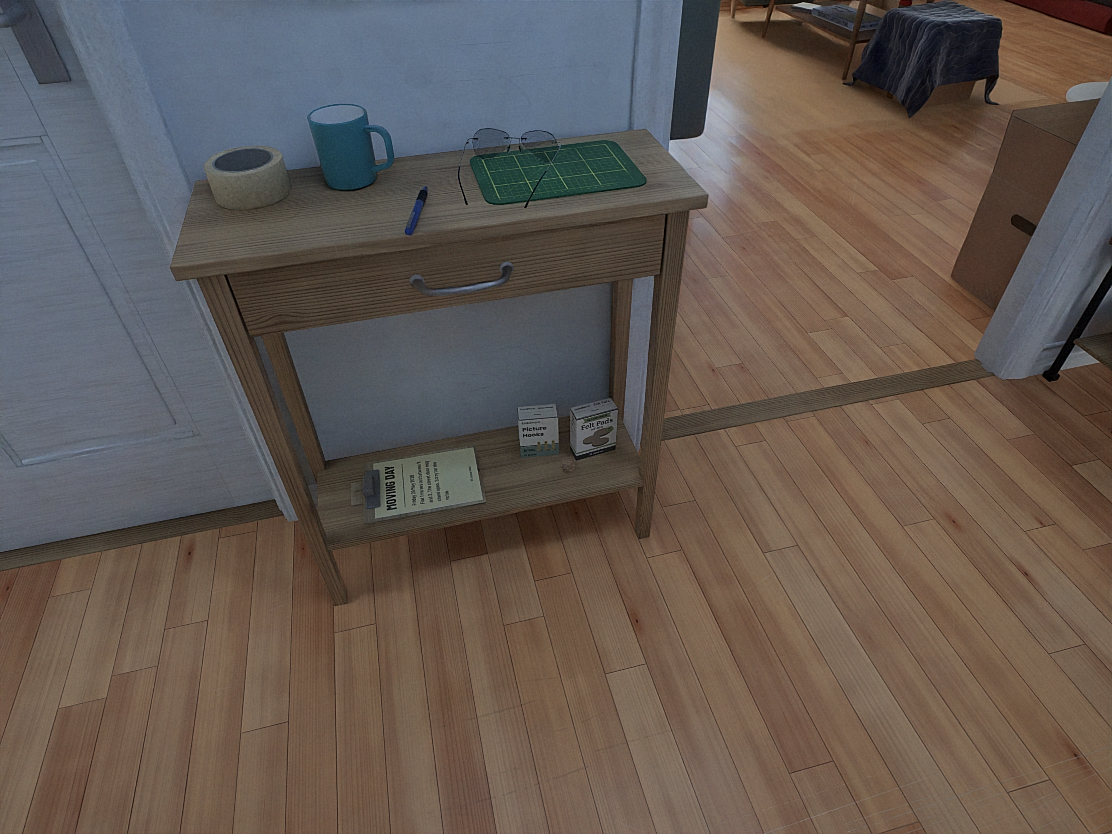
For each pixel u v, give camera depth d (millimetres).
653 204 971
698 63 2630
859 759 1179
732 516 1568
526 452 1447
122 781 1177
